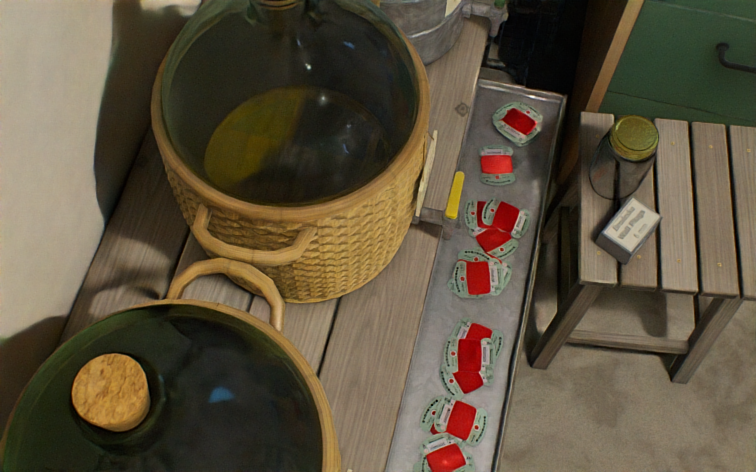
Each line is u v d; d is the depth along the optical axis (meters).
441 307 1.546
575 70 2.138
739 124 1.668
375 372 1.161
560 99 1.729
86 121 1.120
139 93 1.269
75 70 1.060
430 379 1.489
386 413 1.137
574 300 1.544
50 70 1.001
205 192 0.959
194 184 0.963
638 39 1.535
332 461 0.837
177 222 1.251
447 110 1.340
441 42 1.349
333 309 1.199
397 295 1.208
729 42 1.489
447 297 1.554
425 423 1.452
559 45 2.170
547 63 2.146
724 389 1.800
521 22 2.199
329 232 0.997
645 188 1.482
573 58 2.154
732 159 1.511
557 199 1.762
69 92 1.058
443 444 1.432
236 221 0.985
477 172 1.664
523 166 1.671
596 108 1.729
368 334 1.183
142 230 1.245
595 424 1.765
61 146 1.068
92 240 1.221
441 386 1.484
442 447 1.428
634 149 1.347
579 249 1.440
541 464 1.729
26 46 0.939
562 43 2.173
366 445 1.119
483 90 1.745
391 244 1.133
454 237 1.605
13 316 1.044
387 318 1.193
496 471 1.429
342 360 1.167
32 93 0.973
